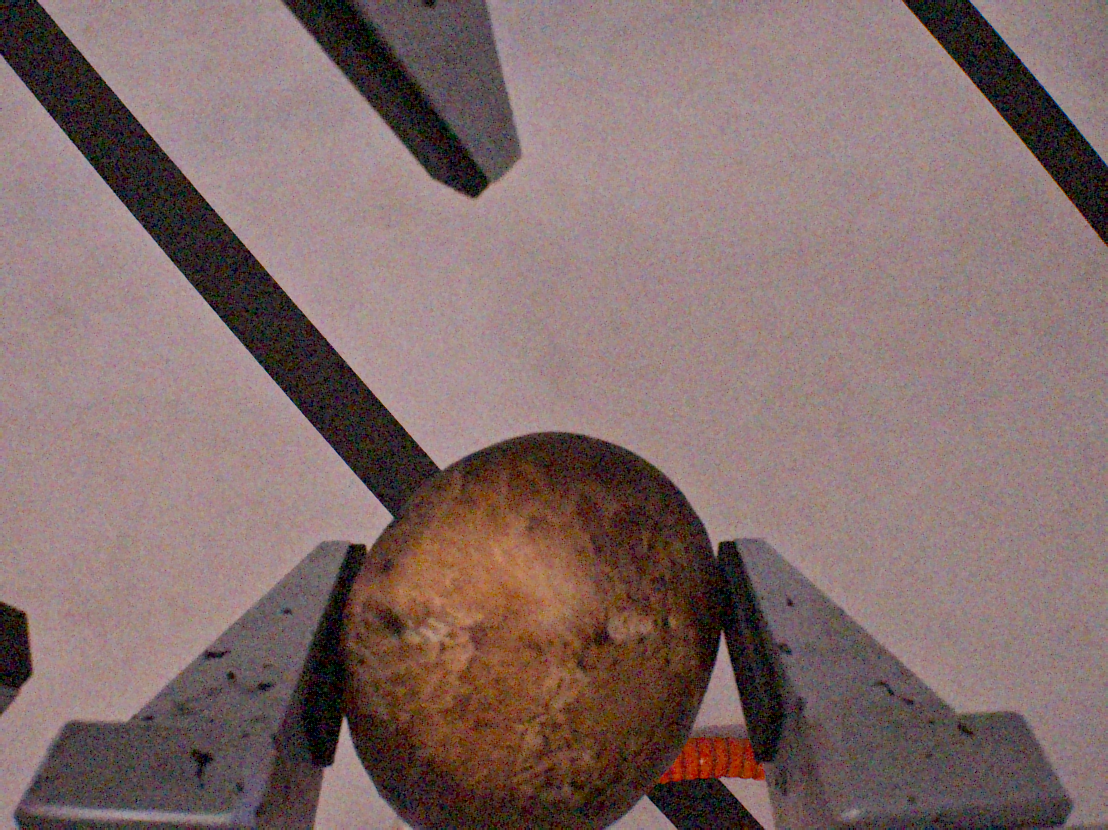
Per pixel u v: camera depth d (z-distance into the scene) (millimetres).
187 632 347
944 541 367
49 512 345
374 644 85
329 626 94
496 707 82
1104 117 378
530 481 87
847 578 364
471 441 356
